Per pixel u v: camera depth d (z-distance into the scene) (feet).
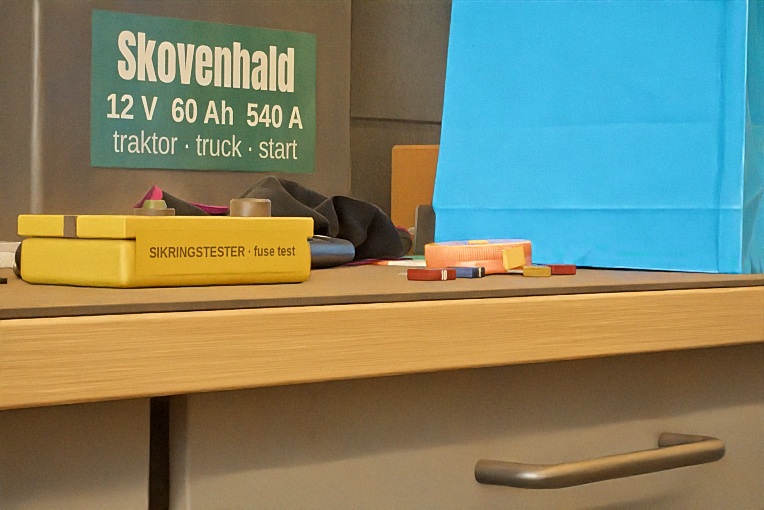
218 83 3.498
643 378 2.945
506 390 2.683
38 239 2.382
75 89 3.247
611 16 3.242
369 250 3.412
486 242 3.001
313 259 3.070
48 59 3.201
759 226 3.201
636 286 2.703
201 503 2.243
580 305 2.583
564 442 2.791
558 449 2.780
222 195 3.514
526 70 3.343
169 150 3.410
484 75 3.396
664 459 2.770
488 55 3.389
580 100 3.282
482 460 2.636
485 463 2.627
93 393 1.941
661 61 3.189
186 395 2.228
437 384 2.567
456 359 2.384
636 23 3.213
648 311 2.709
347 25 3.760
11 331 1.861
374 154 5.286
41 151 3.198
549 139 3.319
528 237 3.340
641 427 2.944
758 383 3.209
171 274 2.331
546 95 3.321
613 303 2.643
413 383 2.529
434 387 2.563
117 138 3.318
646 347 2.708
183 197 3.441
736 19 3.108
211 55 3.483
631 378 2.920
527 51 3.342
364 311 2.252
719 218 3.133
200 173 3.471
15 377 1.866
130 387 1.979
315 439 2.388
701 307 2.816
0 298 2.025
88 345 1.935
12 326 1.863
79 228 2.326
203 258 2.371
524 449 2.718
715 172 3.138
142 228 2.296
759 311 2.943
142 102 3.359
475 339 2.412
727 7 3.116
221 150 3.507
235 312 2.097
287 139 3.638
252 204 2.482
